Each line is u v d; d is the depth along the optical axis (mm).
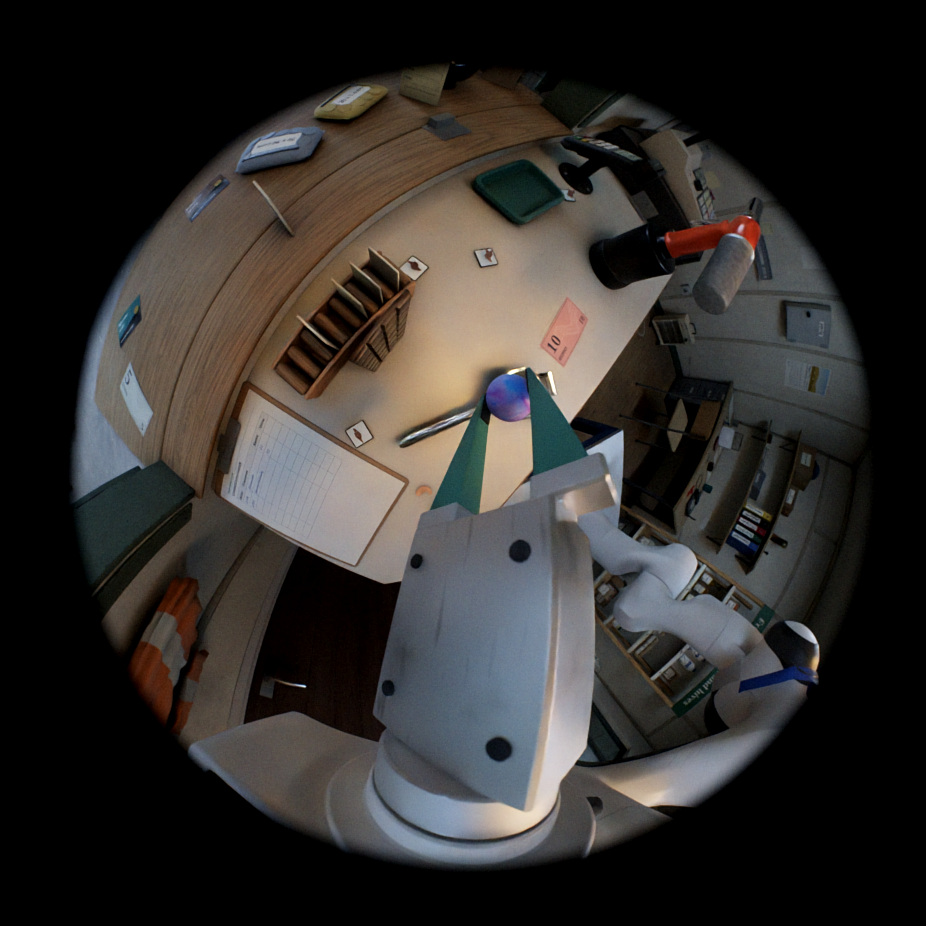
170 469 151
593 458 67
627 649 1213
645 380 1691
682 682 789
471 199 201
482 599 53
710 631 189
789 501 661
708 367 1389
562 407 397
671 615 274
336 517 328
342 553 354
